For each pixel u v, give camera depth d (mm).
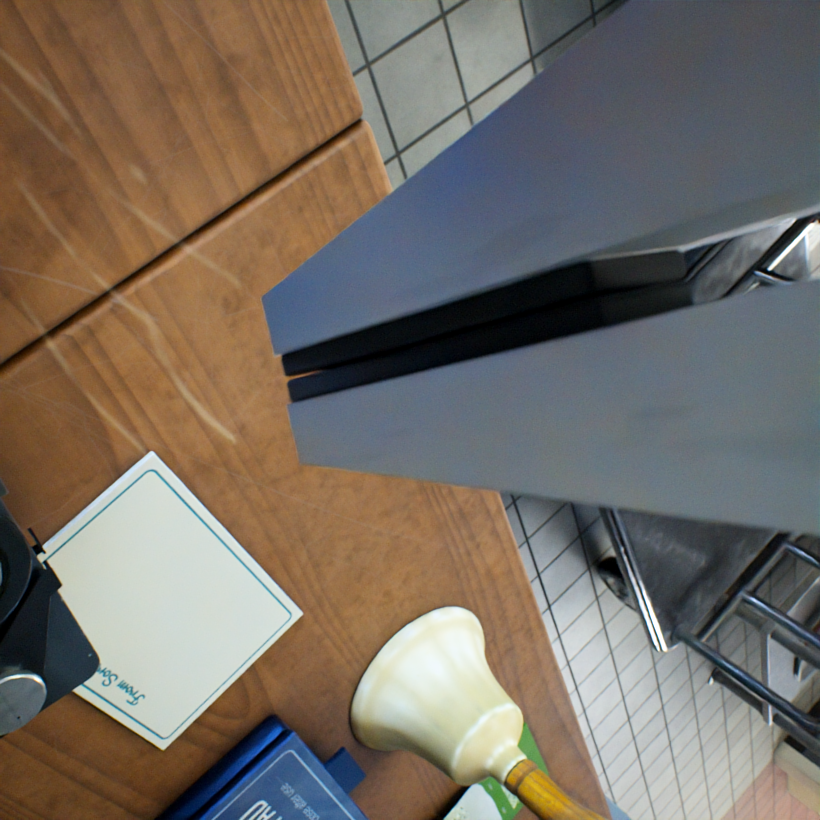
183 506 312
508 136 53
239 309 295
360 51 1334
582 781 647
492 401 58
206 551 328
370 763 461
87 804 347
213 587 337
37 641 216
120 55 238
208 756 380
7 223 238
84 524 290
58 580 212
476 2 1428
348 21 1301
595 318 54
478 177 55
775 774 4622
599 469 52
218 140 266
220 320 292
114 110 243
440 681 419
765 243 1715
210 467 315
